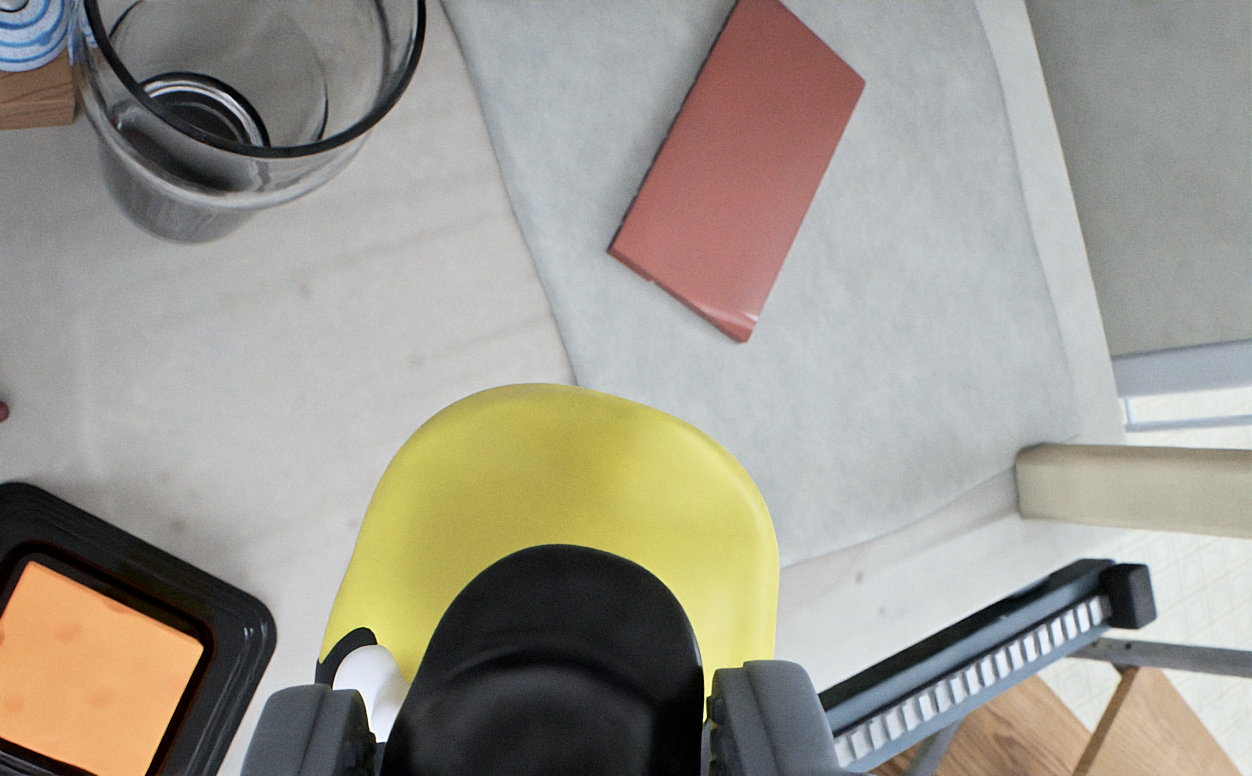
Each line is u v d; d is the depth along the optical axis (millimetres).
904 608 599
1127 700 1276
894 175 553
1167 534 1997
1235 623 2146
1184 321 1007
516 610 128
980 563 622
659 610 131
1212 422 1103
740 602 171
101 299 383
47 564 389
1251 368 998
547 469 157
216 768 431
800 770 113
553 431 152
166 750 406
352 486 444
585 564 129
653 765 121
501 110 445
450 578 157
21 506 370
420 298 444
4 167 357
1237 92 858
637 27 469
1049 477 604
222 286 404
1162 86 909
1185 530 543
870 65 535
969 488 608
